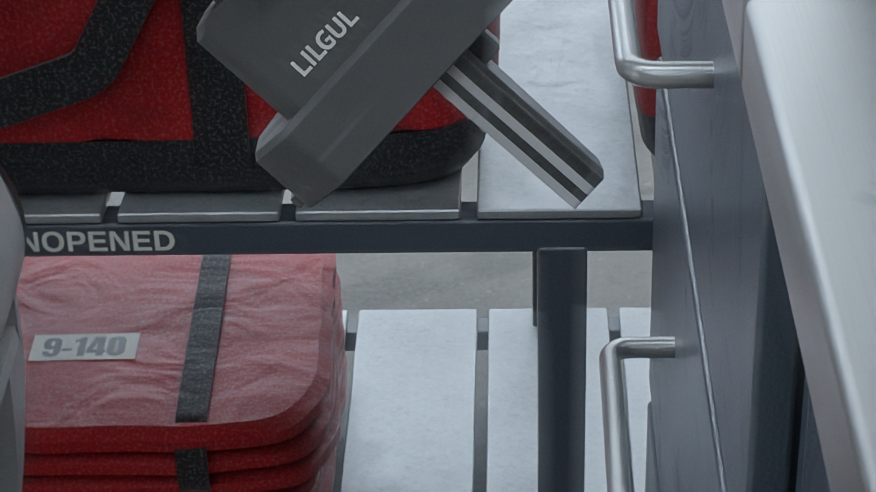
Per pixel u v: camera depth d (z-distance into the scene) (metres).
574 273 1.498
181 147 1.476
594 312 2.063
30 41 1.438
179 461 1.672
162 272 1.883
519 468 1.843
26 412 1.695
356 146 0.638
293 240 1.494
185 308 1.828
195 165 1.485
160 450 1.671
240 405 1.696
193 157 1.481
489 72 0.646
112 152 1.480
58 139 1.474
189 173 1.489
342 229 1.488
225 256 1.899
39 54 1.441
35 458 1.683
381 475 1.840
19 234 1.116
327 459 1.733
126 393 1.715
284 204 1.510
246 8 0.629
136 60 1.438
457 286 2.289
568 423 1.561
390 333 2.040
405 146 1.478
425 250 1.495
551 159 0.656
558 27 1.742
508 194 1.495
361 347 2.020
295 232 1.491
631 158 1.538
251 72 0.634
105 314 1.823
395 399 1.942
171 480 1.692
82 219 1.490
